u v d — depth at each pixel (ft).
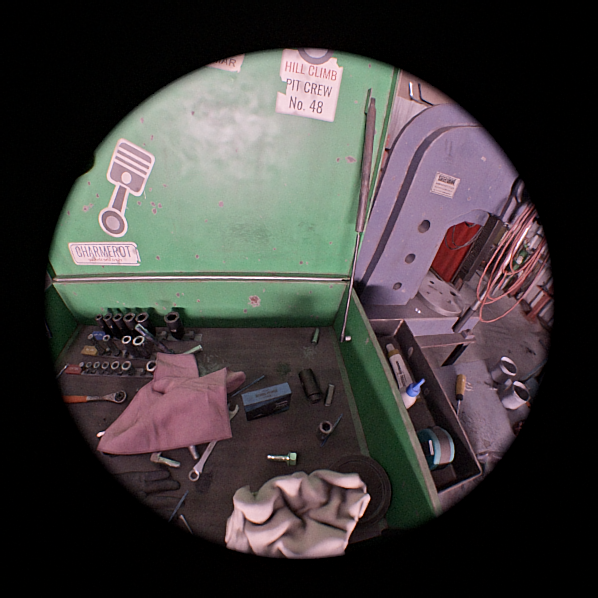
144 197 1.274
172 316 1.714
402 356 1.677
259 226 1.552
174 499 0.939
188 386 1.359
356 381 1.594
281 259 1.748
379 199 1.745
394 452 1.026
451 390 2.087
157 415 1.200
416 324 2.412
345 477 0.625
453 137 1.274
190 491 1.006
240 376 1.591
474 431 1.721
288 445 1.312
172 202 1.338
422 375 1.432
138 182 1.201
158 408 1.230
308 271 1.852
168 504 0.907
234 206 1.434
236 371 1.688
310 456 1.271
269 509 0.553
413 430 0.943
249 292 1.768
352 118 1.151
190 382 1.400
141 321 1.579
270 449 1.279
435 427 1.047
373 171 1.385
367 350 1.438
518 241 1.499
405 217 1.740
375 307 2.429
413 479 0.836
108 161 1.065
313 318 2.075
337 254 1.783
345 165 1.346
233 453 1.226
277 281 1.735
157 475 1.008
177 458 1.134
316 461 1.249
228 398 1.509
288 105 1.071
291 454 1.198
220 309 1.855
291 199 1.458
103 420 1.182
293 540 0.522
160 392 1.410
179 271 1.680
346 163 1.338
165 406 1.245
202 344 1.835
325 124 1.166
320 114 1.123
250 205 1.446
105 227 1.331
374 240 2.024
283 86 0.997
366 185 1.254
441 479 0.978
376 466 1.009
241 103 1.030
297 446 1.313
